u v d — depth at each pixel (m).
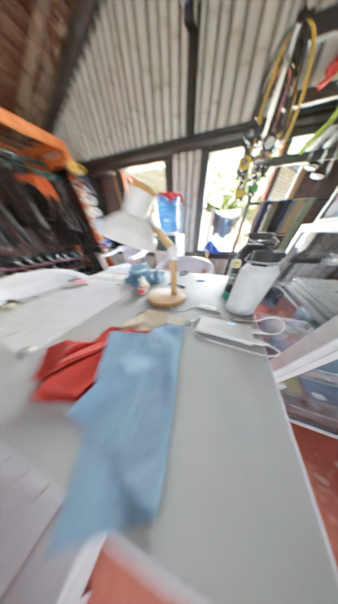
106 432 0.169
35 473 0.142
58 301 0.494
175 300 0.454
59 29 0.968
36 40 0.964
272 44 0.785
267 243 0.318
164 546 0.109
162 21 0.832
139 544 0.110
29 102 1.252
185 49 0.872
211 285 0.629
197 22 0.788
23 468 0.145
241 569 0.101
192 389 0.216
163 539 0.111
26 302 0.491
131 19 0.862
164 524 0.117
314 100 0.726
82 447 0.159
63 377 0.211
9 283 0.634
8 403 0.201
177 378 0.233
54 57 1.076
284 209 1.063
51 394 0.209
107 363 0.233
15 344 0.306
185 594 0.094
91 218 1.729
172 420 0.181
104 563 0.354
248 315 0.404
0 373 0.244
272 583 0.097
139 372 0.234
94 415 0.184
